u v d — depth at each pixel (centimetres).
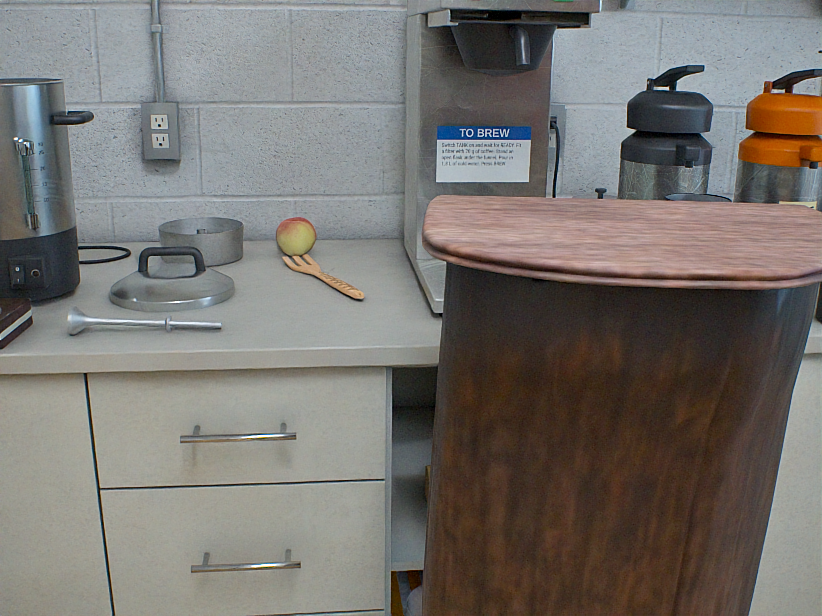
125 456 129.2
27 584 134.0
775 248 78.9
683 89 192.1
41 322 134.2
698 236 83.2
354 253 179.5
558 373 78.1
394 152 189.5
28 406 125.2
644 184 144.5
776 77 193.4
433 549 94.9
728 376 77.2
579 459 84.2
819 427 140.7
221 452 130.6
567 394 79.5
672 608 91.5
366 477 134.5
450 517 91.6
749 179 149.2
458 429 87.2
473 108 152.8
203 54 179.1
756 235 84.2
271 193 189.4
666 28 187.6
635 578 89.9
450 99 151.9
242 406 128.8
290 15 178.7
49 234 139.2
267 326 133.8
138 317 137.2
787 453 141.6
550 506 86.8
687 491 85.1
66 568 133.8
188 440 124.8
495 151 155.5
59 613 136.1
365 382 129.7
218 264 168.5
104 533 134.1
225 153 185.7
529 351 77.3
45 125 135.1
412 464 176.8
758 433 85.5
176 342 126.3
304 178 189.1
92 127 181.1
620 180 149.9
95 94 179.1
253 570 132.5
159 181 186.0
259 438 125.8
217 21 177.5
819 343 133.8
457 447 88.0
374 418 131.6
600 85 189.9
